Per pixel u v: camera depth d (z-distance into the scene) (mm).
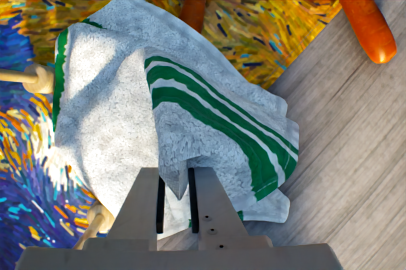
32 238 265
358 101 274
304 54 267
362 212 283
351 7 246
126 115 218
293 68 268
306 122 272
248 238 85
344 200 281
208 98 154
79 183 264
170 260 62
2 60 251
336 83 271
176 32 236
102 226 241
